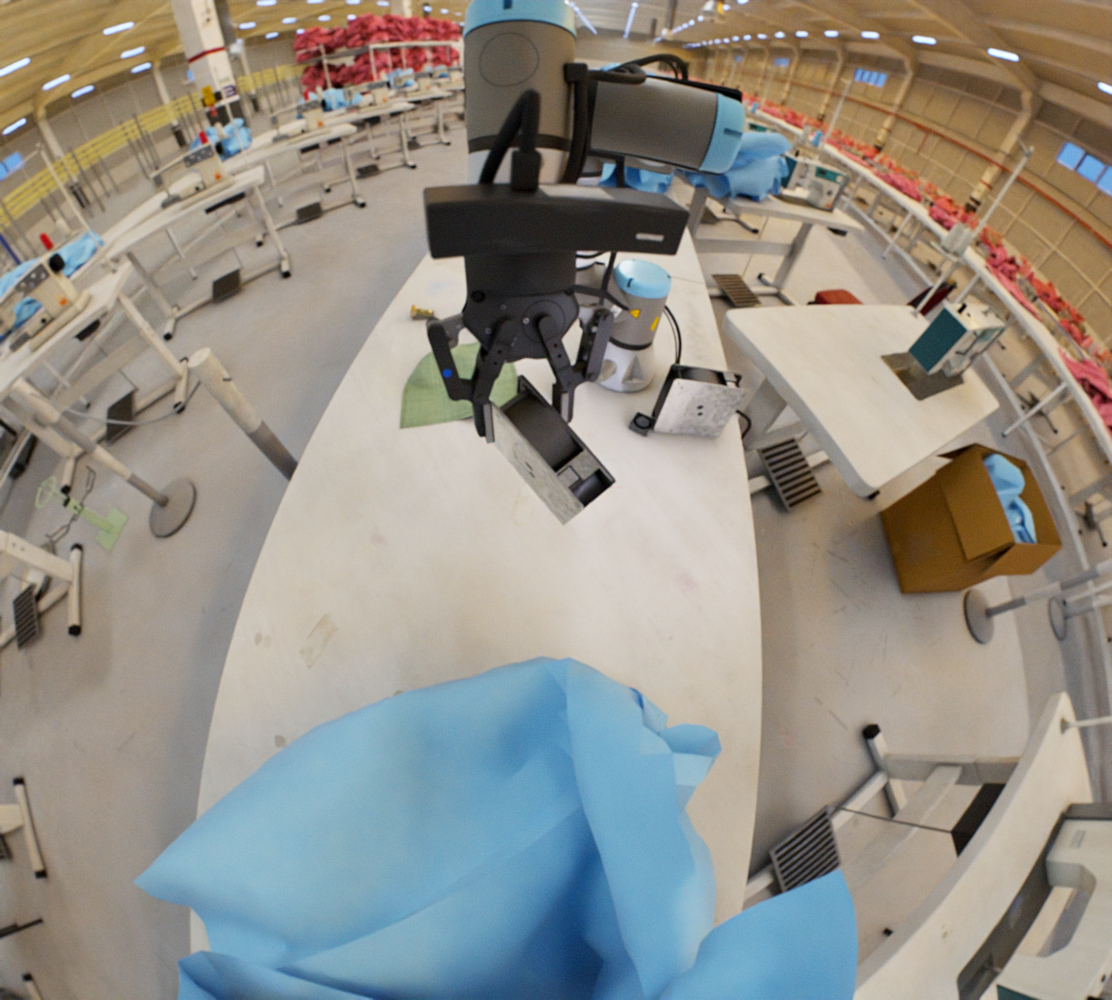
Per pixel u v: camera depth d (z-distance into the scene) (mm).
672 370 541
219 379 529
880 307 987
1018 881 246
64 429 704
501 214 129
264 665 423
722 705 441
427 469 567
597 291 498
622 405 644
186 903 167
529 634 472
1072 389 1265
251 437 668
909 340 914
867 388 749
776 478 1449
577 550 524
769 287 2240
